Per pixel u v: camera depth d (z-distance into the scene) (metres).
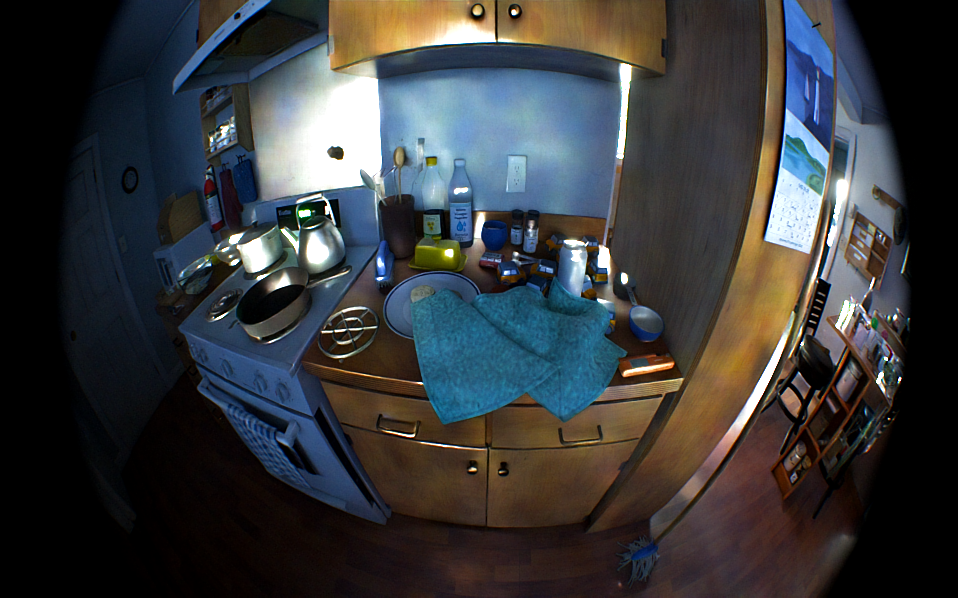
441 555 0.852
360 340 0.564
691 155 0.439
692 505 0.553
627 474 0.661
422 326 0.569
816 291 0.648
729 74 0.268
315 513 0.896
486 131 0.858
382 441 0.617
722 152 0.336
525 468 0.622
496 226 0.961
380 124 0.858
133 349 0.710
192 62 0.319
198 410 1.092
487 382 0.477
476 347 0.527
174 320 0.559
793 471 0.568
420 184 0.952
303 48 0.702
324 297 0.690
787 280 0.318
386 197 0.886
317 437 0.566
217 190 0.963
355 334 0.579
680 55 0.402
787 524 0.425
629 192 0.776
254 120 0.819
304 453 0.641
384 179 0.948
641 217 0.704
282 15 0.448
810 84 0.131
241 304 0.549
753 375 0.444
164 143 0.785
